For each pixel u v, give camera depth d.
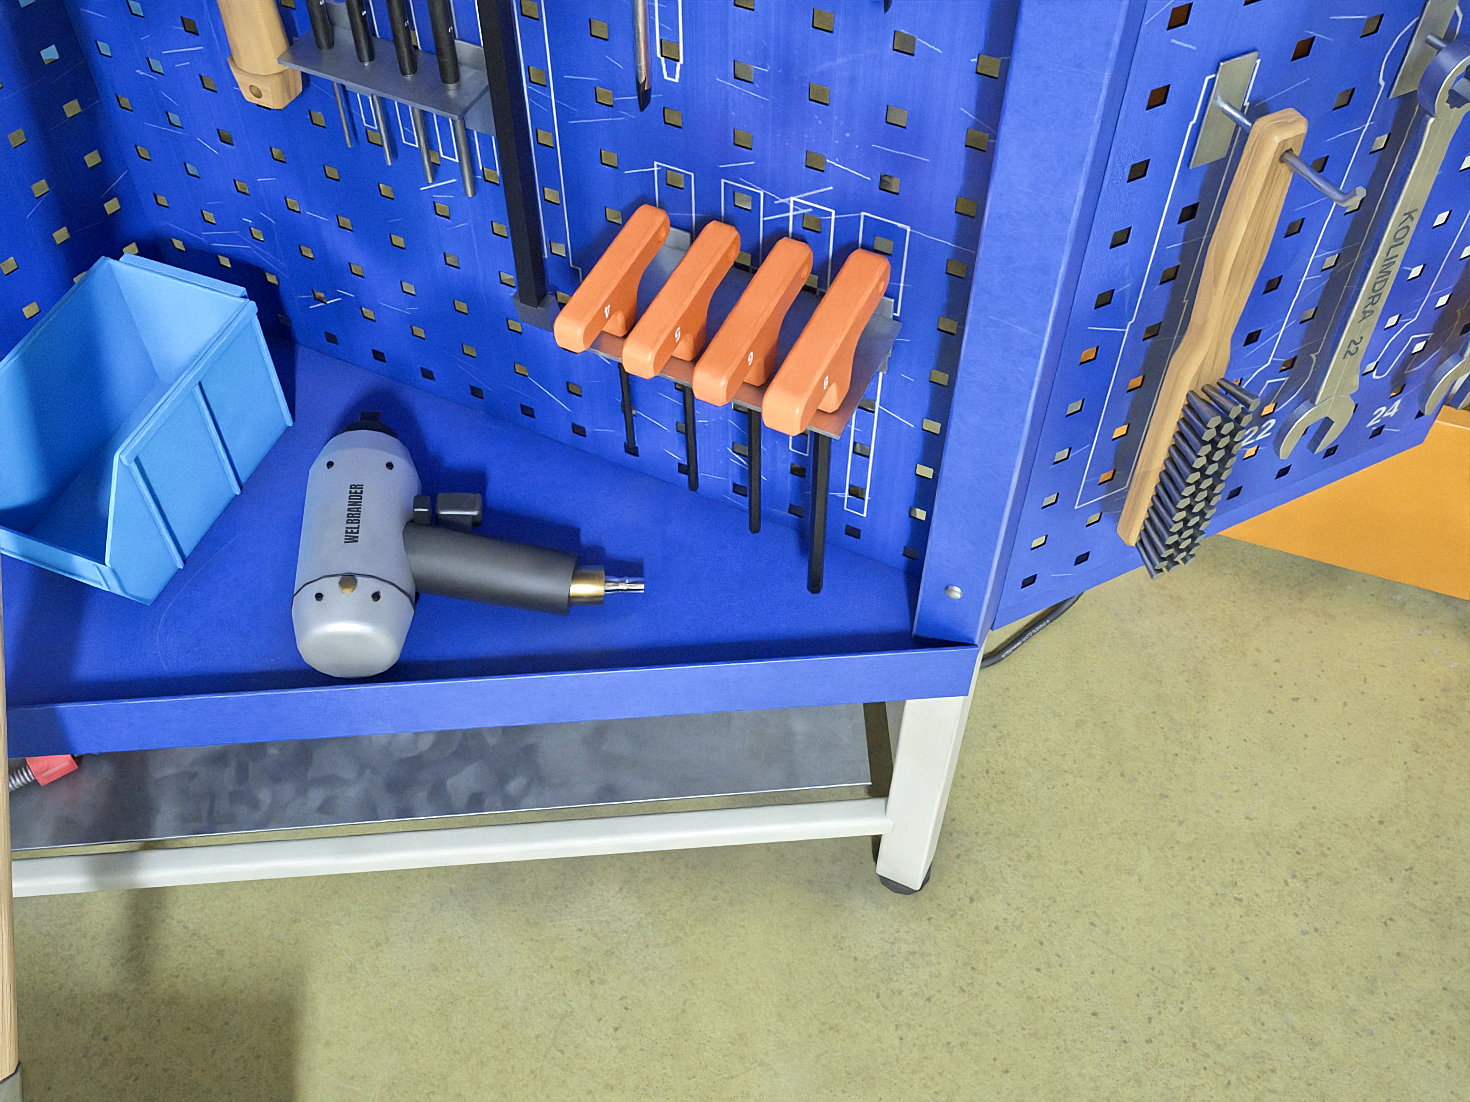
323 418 1.002
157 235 1.022
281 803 1.085
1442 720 1.260
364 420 0.929
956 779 1.224
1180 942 1.141
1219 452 0.746
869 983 1.120
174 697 0.847
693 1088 1.073
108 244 0.999
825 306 0.703
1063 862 1.180
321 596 0.834
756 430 0.782
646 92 0.699
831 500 0.909
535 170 0.811
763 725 1.127
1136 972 1.127
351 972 1.123
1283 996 1.116
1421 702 1.271
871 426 0.844
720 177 0.756
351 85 0.765
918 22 0.641
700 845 1.088
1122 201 0.670
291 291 1.000
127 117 0.938
